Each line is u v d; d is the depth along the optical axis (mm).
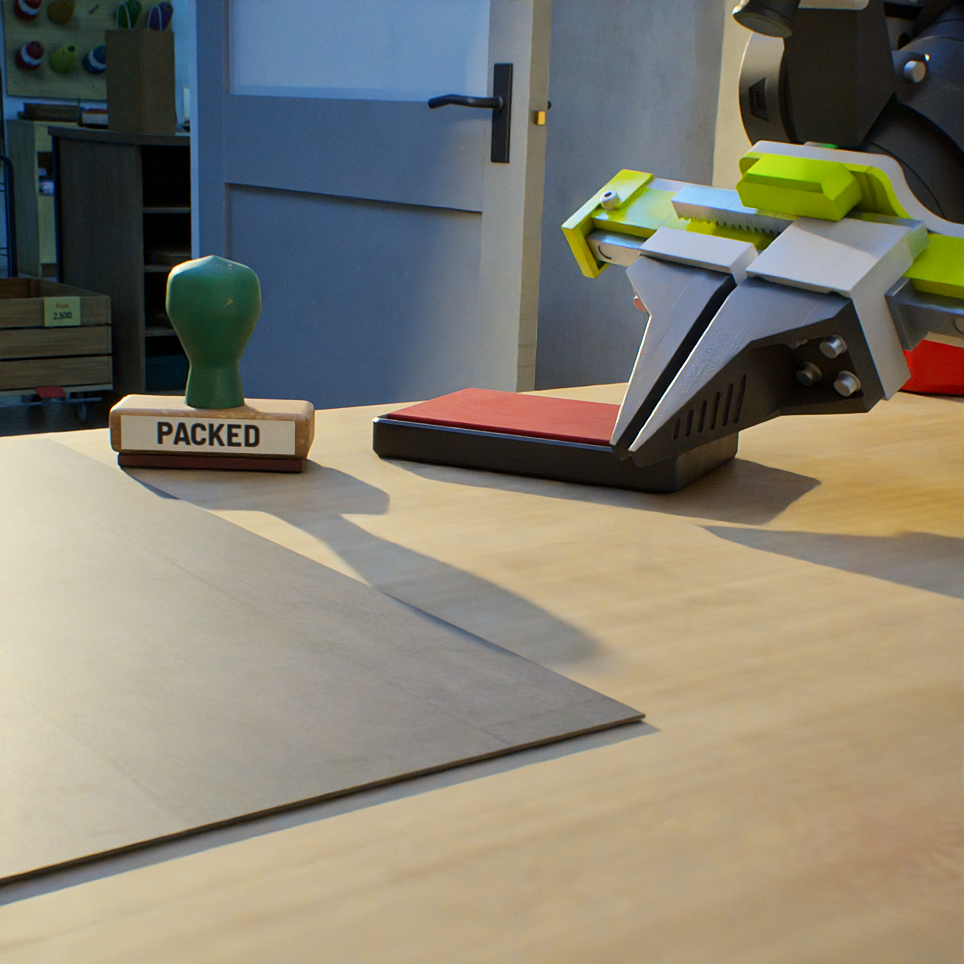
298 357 3136
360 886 225
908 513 455
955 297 438
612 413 516
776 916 221
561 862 234
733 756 276
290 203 3095
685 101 2842
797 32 464
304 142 3007
